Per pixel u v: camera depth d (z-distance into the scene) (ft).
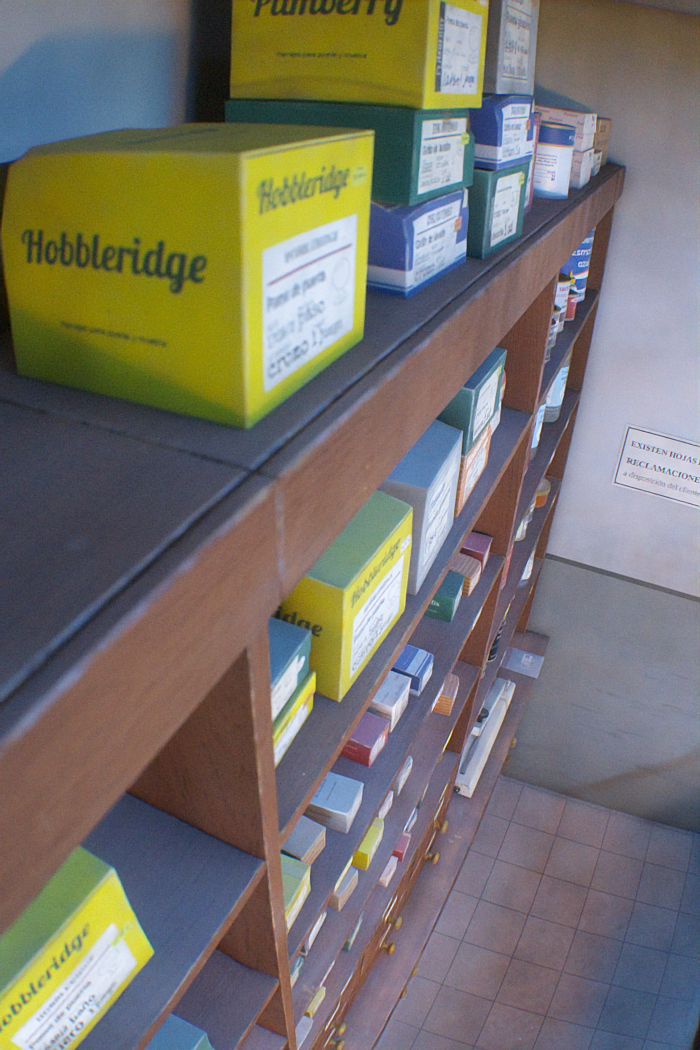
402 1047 6.643
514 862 8.781
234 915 1.656
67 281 1.229
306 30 1.588
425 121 1.640
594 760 9.099
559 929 7.922
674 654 7.747
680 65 4.791
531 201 3.045
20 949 1.069
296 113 1.709
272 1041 2.857
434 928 7.709
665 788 8.830
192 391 1.233
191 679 1.021
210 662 1.063
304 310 1.310
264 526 1.109
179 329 1.176
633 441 6.740
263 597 1.177
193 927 1.578
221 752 1.543
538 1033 6.727
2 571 0.897
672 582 7.316
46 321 1.300
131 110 1.767
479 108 2.027
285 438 1.218
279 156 1.059
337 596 1.987
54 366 1.346
